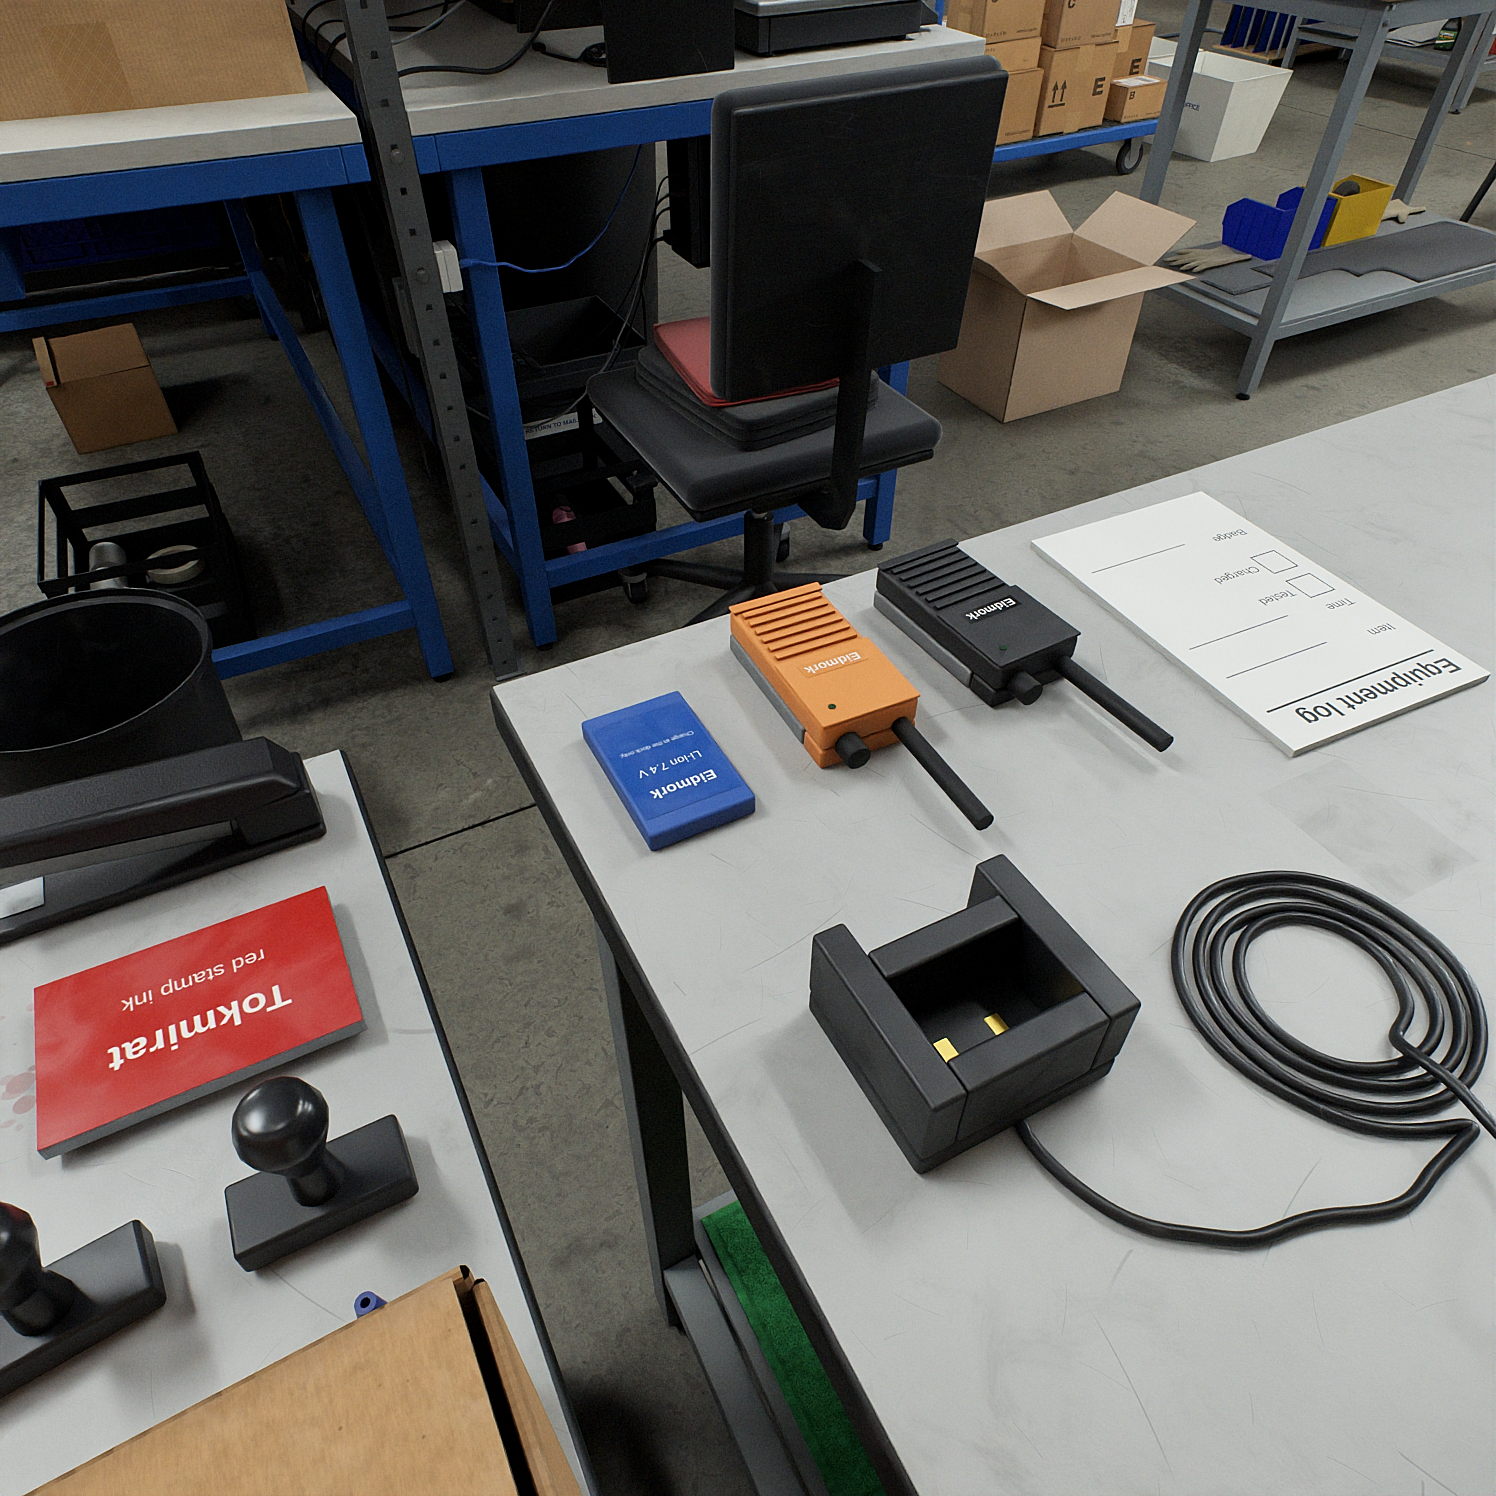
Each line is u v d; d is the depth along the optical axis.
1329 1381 0.329
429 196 2.766
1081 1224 0.363
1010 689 0.548
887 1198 0.369
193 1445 0.181
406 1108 0.406
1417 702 0.552
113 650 1.544
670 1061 0.434
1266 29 5.516
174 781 0.467
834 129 1.229
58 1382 0.340
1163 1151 0.381
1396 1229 0.362
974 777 0.520
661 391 1.727
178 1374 0.341
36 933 0.468
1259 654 0.581
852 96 1.214
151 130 1.287
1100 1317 0.342
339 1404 0.185
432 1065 0.419
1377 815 0.500
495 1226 0.373
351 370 1.562
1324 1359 0.333
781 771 0.524
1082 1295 0.346
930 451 1.720
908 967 0.380
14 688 1.478
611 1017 0.773
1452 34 4.829
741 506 1.607
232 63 1.375
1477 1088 0.399
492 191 2.470
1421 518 0.690
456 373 1.601
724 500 1.574
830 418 1.660
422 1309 0.196
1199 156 4.436
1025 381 2.691
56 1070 0.405
